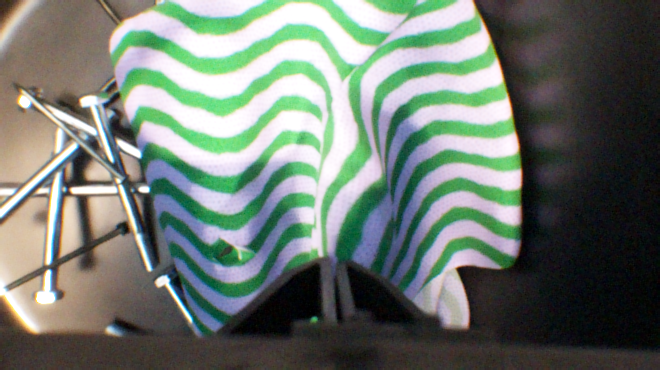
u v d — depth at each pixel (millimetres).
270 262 185
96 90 194
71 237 203
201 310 180
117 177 180
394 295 97
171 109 162
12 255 203
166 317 211
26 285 206
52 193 186
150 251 200
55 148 188
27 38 189
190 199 166
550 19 136
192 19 159
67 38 190
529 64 155
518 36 153
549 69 147
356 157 133
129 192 188
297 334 50
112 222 203
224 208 166
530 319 165
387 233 125
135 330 212
